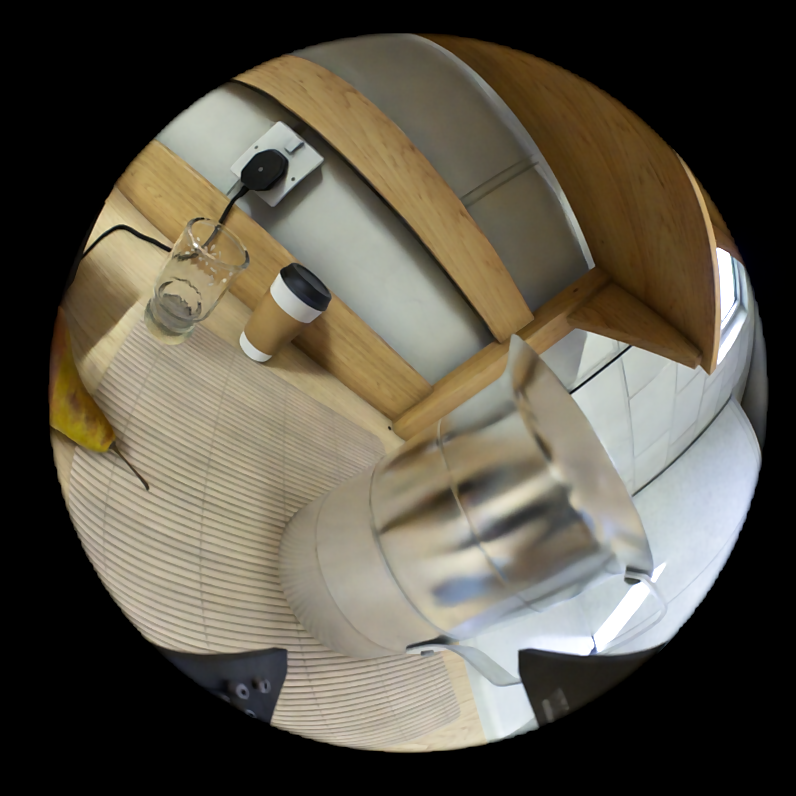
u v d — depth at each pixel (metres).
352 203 0.344
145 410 0.167
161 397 0.187
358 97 0.218
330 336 0.416
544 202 0.372
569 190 0.320
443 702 0.186
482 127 0.292
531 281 0.458
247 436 0.250
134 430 0.150
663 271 0.246
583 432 0.106
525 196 0.365
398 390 0.497
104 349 0.148
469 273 0.389
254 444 0.252
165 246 0.256
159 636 0.072
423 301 0.454
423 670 0.212
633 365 0.631
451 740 0.129
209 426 0.218
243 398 0.272
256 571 0.175
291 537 0.199
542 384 0.128
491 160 0.326
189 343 0.242
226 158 0.258
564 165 0.278
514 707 0.274
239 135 0.241
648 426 0.846
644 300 0.335
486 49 0.130
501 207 0.374
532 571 0.118
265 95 0.207
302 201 0.329
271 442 0.272
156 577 0.106
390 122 0.248
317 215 0.345
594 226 0.334
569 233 0.408
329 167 0.306
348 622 0.152
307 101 0.209
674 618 0.624
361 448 0.401
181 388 0.210
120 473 0.124
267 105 0.220
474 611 0.129
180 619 0.099
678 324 0.276
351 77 0.218
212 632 0.112
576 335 0.543
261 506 0.218
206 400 0.229
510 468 0.131
